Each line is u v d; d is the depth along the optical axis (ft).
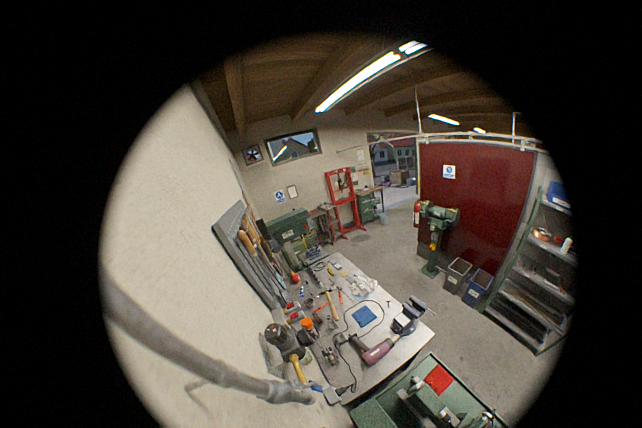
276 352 1.052
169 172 0.577
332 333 3.126
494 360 3.303
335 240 11.846
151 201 0.403
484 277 4.934
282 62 2.236
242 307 1.103
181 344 0.219
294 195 10.269
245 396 0.512
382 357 2.492
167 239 0.495
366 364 2.459
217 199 1.570
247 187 8.432
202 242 0.874
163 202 0.502
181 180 0.735
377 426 0.963
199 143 1.269
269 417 0.538
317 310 3.674
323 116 8.032
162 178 0.500
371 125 9.814
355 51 1.848
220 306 0.787
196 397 0.282
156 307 0.319
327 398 1.557
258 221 3.139
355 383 2.205
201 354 0.265
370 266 8.893
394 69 3.248
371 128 9.971
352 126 9.293
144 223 0.348
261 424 0.452
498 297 4.528
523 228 2.959
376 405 1.130
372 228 12.568
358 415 1.085
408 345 2.534
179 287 0.490
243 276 1.500
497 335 3.882
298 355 1.126
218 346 0.571
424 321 5.497
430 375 2.143
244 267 1.417
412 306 2.641
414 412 1.525
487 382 2.899
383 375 2.228
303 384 0.589
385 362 2.403
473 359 3.691
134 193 0.287
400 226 11.912
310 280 4.651
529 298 3.020
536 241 2.174
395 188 22.274
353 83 2.995
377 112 9.294
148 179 0.377
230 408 0.380
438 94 5.212
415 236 10.334
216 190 1.634
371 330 2.986
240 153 7.087
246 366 0.692
